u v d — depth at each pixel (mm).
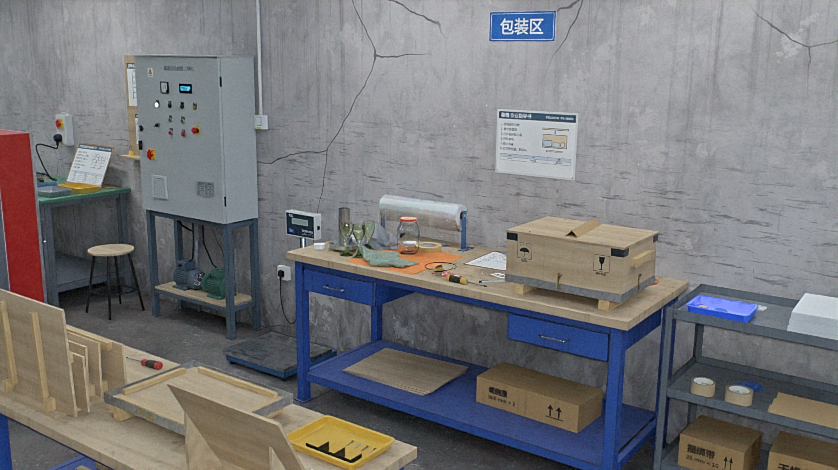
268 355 4649
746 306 3232
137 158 5712
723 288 3494
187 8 5298
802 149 3296
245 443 2252
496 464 3625
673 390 3236
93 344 2869
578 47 3781
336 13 4584
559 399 3617
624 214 3785
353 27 4530
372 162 4610
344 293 3958
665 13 3524
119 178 6040
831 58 3181
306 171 4920
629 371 3902
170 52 5469
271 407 2704
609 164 3787
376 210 4651
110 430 2669
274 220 5152
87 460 3285
